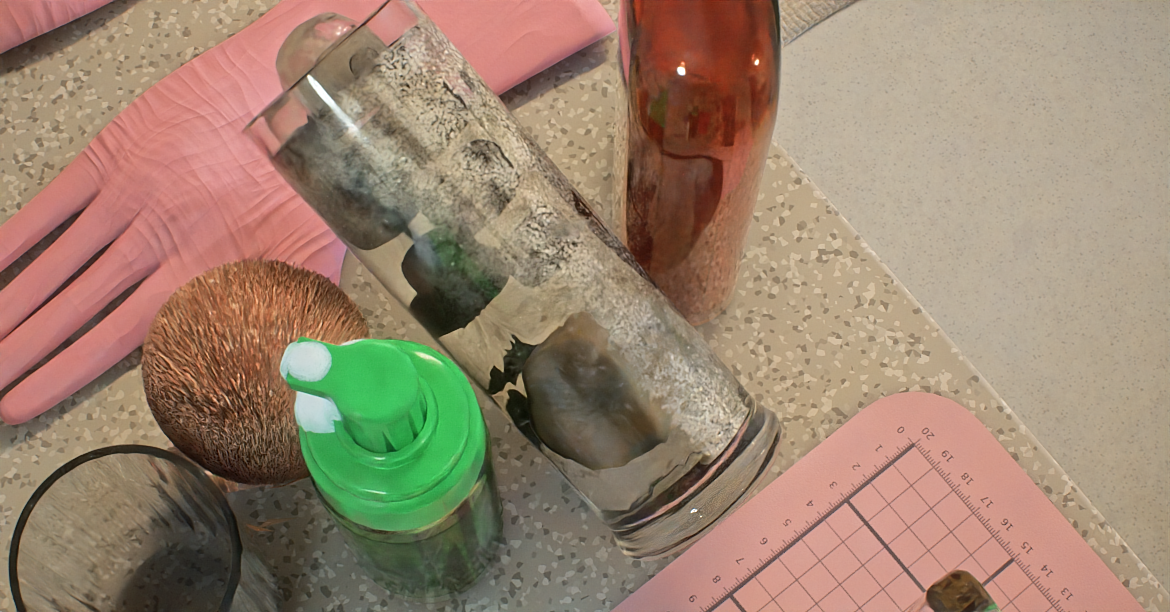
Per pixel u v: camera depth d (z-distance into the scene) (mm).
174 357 533
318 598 598
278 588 599
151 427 617
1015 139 1634
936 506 605
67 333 620
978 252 1599
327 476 474
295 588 599
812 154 1629
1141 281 1591
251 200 622
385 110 519
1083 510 608
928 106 1644
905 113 1642
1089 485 1532
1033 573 598
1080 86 1651
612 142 651
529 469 613
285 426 526
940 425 614
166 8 668
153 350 538
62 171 637
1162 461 1538
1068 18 1674
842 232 640
